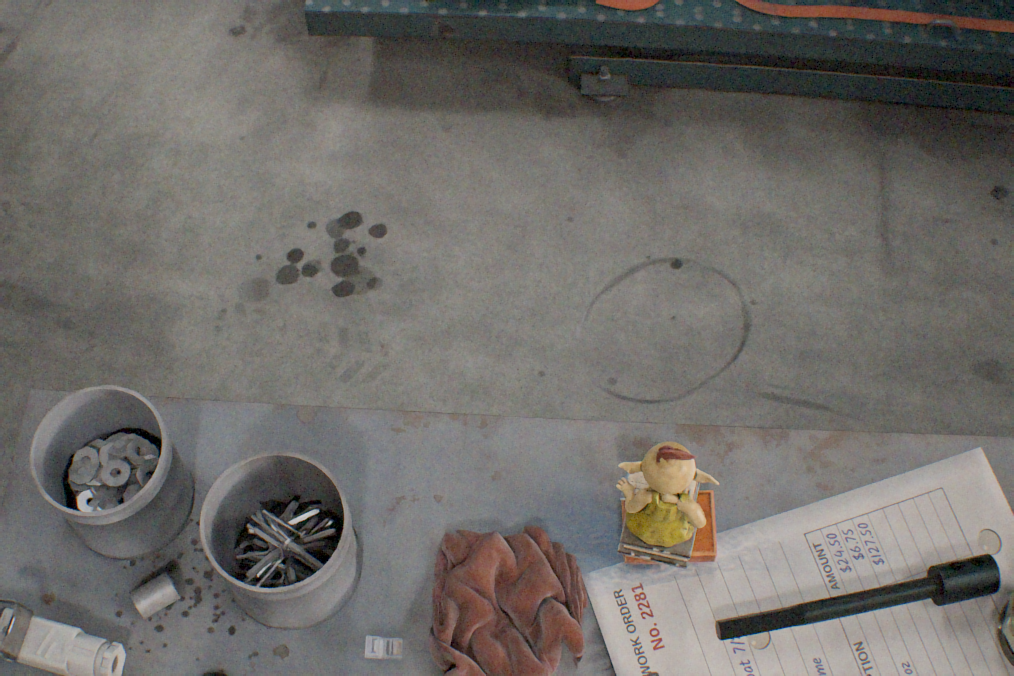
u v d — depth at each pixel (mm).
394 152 1992
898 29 1877
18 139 2036
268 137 2016
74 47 2144
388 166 1978
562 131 2006
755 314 1820
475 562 681
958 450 737
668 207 1923
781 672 670
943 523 713
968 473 729
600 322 1819
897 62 1911
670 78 2016
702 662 674
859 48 1893
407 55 2102
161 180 1978
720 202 1926
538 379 1773
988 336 1789
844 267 1859
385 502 732
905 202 1920
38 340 1828
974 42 1863
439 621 670
